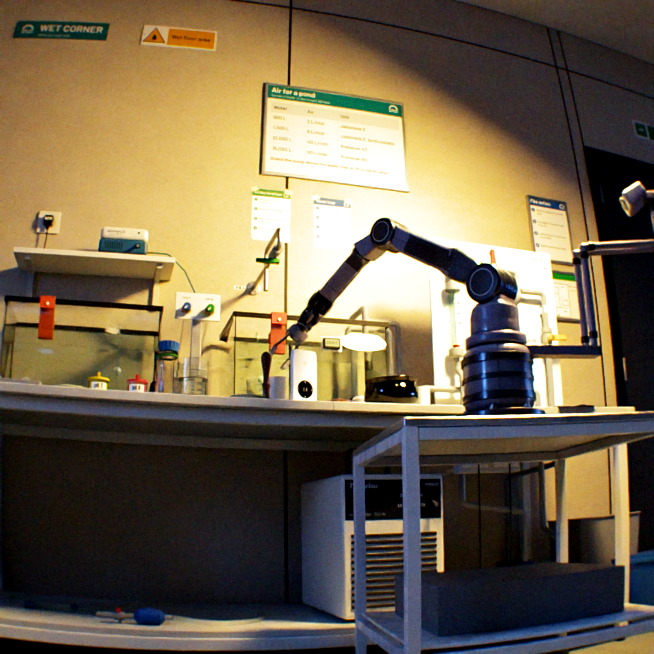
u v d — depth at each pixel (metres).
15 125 2.494
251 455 2.454
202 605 2.183
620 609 1.297
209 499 2.373
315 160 2.808
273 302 2.620
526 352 1.545
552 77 3.358
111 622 1.648
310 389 1.907
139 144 2.624
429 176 2.959
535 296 2.563
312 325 2.007
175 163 2.647
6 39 2.568
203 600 2.273
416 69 3.100
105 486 2.280
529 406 1.511
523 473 2.557
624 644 1.884
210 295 2.239
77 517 2.223
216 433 2.292
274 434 2.313
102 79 2.648
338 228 2.770
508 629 1.267
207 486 2.382
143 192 2.581
